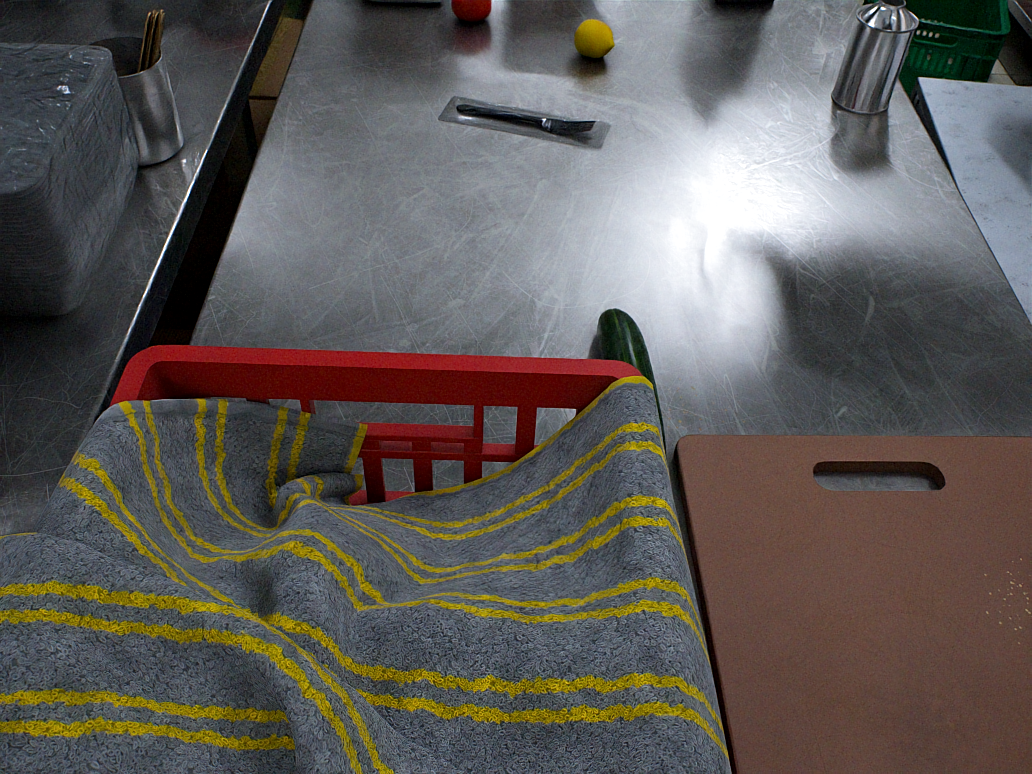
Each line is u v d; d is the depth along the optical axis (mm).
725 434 747
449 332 816
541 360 556
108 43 951
